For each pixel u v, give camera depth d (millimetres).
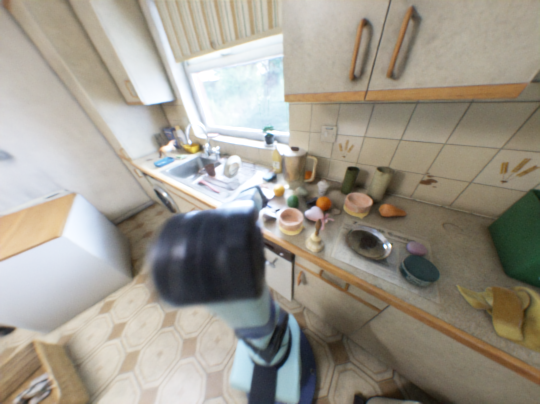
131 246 1922
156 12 1177
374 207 812
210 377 1001
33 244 1021
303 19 458
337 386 923
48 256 1085
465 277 519
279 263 903
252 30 860
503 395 496
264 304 224
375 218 754
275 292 1355
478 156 611
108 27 1081
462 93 368
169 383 998
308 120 914
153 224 2198
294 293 1100
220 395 939
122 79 1328
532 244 466
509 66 318
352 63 420
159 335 1198
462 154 633
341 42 439
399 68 404
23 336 1282
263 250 167
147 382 1011
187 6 999
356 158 878
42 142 1572
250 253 125
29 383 1058
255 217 159
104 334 1238
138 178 2168
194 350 1110
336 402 879
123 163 2131
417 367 702
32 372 1084
